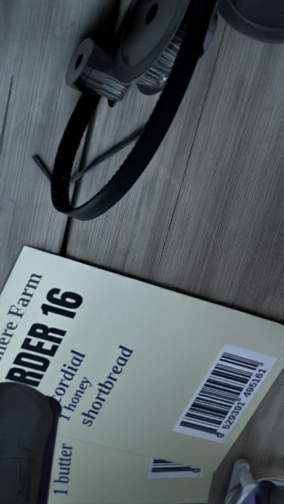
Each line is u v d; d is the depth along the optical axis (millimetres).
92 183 355
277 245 382
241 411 422
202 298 390
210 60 337
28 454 160
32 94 333
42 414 167
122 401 408
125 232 368
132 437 420
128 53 306
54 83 332
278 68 342
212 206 368
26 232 361
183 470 435
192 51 281
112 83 320
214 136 352
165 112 281
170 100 280
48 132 341
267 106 349
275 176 365
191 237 374
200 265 381
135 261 375
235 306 394
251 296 393
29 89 332
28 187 351
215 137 353
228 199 367
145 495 440
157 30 293
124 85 322
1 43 322
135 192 359
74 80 317
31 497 154
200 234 374
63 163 333
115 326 388
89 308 382
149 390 408
